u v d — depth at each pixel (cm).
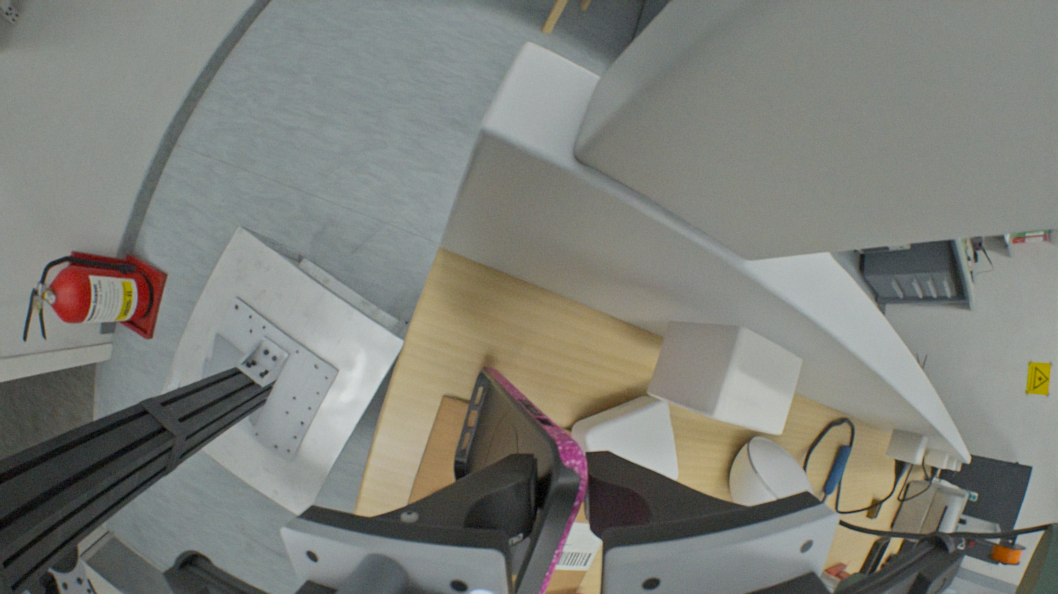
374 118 105.0
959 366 118.2
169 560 74.4
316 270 88.1
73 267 44.9
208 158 88.0
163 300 83.3
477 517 8.3
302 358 56.8
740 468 27.6
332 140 101.2
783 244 6.9
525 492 9.7
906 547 63.8
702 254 9.1
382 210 106.2
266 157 94.8
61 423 60.0
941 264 122.1
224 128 89.3
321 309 58.9
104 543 54.8
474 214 13.2
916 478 62.0
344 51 101.1
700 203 7.0
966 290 111.9
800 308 9.9
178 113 77.3
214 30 73.0
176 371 49.4
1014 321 78.7
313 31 97.2
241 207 92.6
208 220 88.9
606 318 26.6
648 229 9.0
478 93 114.8
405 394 22.6
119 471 14.6
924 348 150.5
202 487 84.5
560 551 8.8
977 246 105.7
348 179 103.0
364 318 61.1
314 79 98.5
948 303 136.9
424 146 109.8
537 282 23.5
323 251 101.0
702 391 15.7
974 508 56.1
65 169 37.8
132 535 68.9
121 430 17.9
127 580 51.1
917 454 28.4
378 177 105.8
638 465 9.9
